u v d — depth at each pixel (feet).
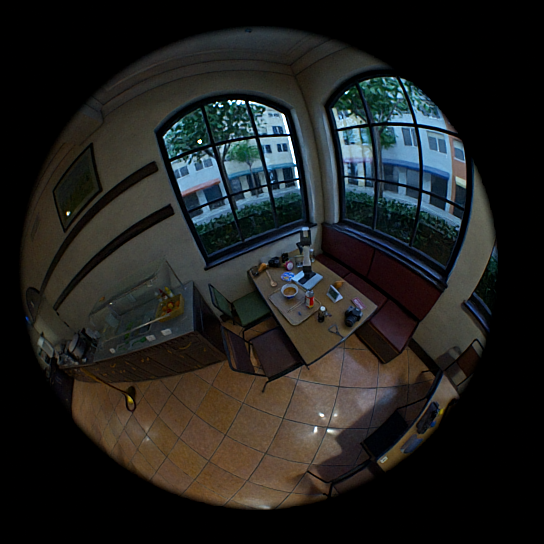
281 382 3.749
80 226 1.945
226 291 5.729
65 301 2.175
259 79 1.844
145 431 1.723
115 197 2.421
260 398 3.407
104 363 2.437
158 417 2.557
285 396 3.307
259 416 2.868
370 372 2.927
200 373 4.443
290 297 3.649
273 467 1.149
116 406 2.193
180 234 3.961
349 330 2.558
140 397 3.172
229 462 1.360
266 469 1.097
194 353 3.737
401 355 2.724
